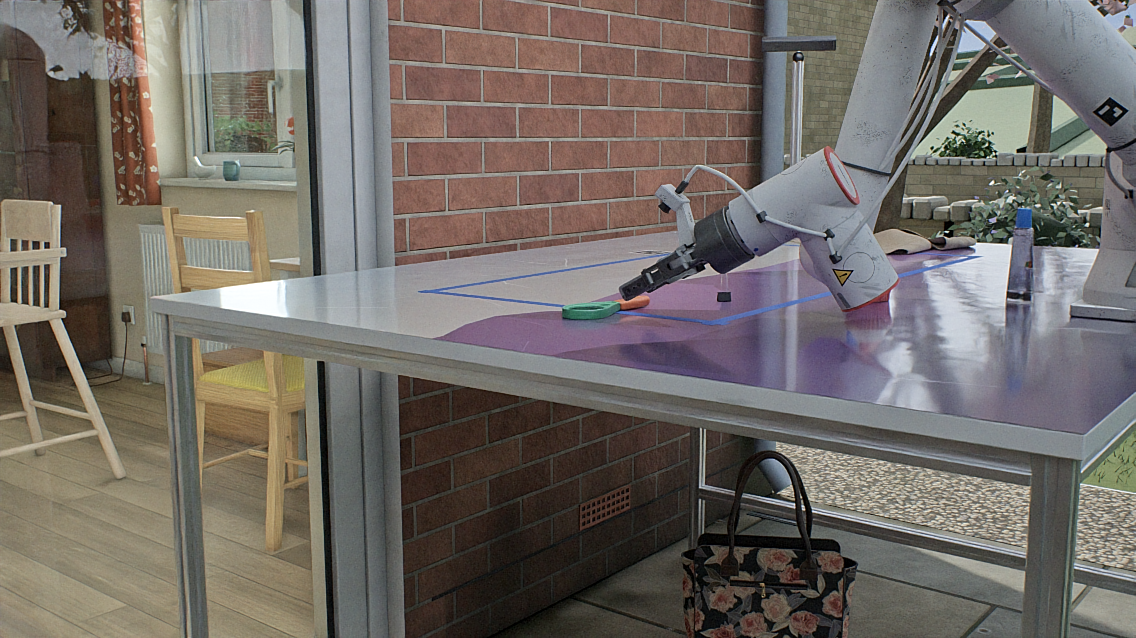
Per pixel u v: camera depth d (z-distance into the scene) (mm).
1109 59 1245
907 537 2618
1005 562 2478
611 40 2708
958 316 1462
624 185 2807
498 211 2450
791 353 1216
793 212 1335
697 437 2931
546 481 2675
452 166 2326
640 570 2952
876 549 3097
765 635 2430
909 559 3023
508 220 2479
